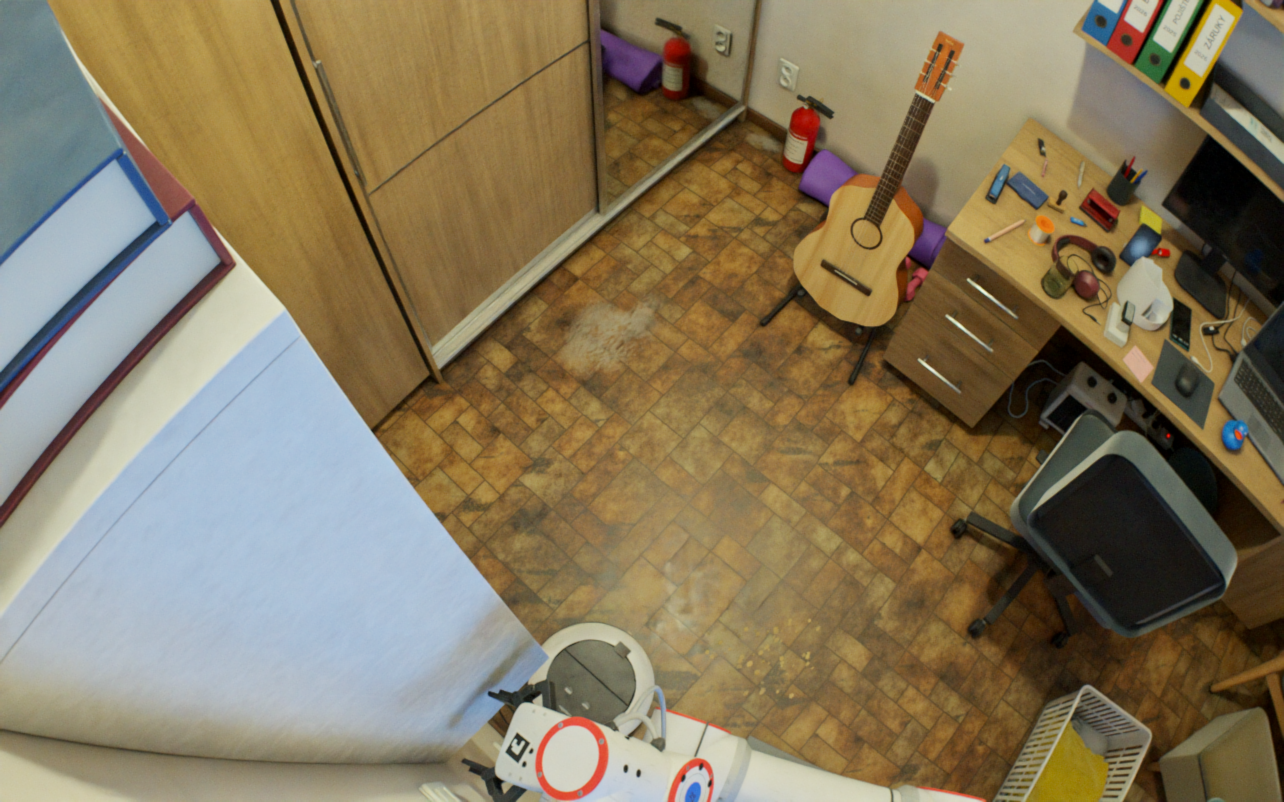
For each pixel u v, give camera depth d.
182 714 0.334
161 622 0.279
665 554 2.088
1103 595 1.369
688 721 0.949
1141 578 1.242
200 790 0.344
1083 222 1.683
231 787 0.384
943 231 2.404
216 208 1.244
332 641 0.438
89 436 0.220
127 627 0.259
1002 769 1.764
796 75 2.482
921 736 1.830
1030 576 1.904
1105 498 1.245
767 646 1.965
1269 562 1.596
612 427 2.261
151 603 0.266
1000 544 2.068
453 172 1.807
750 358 2.358
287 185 1.360
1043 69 1.735
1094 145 1.774
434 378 2.331
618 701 1.830
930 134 2.246
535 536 2.115
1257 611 1.736
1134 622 1.312
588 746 0.601
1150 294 1.456
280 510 0.311
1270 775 1.310
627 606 2.024
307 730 0.495
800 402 2.289
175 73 0.982
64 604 0.218
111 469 0.215
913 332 2.092
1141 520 1.181
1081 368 2.051
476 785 1.028
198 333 0.238
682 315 2.431
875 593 2.021
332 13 1.199
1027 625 1.951
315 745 0.529
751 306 2.444
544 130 1.985
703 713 1.889
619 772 0.594
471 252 2.097
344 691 0.507
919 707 1.867
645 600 2.031
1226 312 1.573
